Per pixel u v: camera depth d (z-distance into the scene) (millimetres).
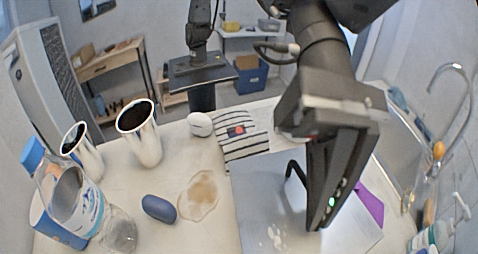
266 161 235
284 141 341
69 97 662
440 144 278
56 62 491
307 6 121
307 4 121
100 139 1206
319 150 127
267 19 1742
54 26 440
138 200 230
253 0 1586
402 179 405
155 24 1337
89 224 94
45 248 95
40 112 308
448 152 157
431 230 99
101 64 1031
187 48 1665
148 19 1269
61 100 517
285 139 345
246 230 148
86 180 103
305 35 118
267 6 144
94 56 1077
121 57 1110
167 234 204
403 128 475
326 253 113
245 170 223
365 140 84
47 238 111
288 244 130
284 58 2211
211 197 252
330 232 129
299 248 124
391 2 58
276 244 132
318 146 129
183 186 260
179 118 1711
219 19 1601
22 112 110
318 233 132
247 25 1770
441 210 139
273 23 1619
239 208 172
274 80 2396
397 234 180
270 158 240
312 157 139
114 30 1137
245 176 214
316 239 128
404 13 448
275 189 190
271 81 2366
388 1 59
